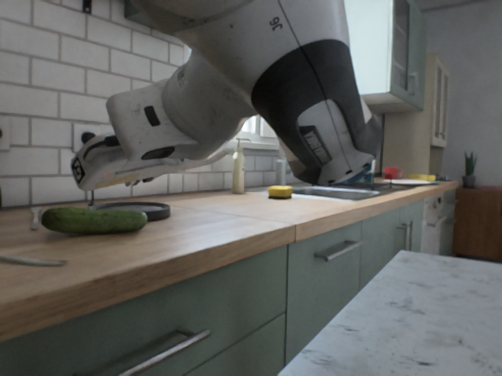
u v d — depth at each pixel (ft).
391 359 0.691
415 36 8.482
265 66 0.608
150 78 3.893
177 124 1.133
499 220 10.792
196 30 0.557
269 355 2.404
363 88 7.337
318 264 2.935
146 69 3.837
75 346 1.315
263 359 2.347
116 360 1.460
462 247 11.438
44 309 1.165
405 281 1.152
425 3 12.460
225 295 1.997
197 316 1.827
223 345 2.008
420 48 8.937
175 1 0.489
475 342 0.754
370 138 1.062
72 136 3.236
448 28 12.595
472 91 12.245
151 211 2.442
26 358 1.175
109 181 1.325
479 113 12.147
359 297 1.008
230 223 2.440
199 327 1.844
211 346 1.927
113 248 1.729
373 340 0.766
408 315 0.895
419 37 8.810
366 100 8.128
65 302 1.221
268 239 2.214
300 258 2.681
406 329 0.818
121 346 1.476
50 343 1.239
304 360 0.685
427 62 9.619
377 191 5.440
